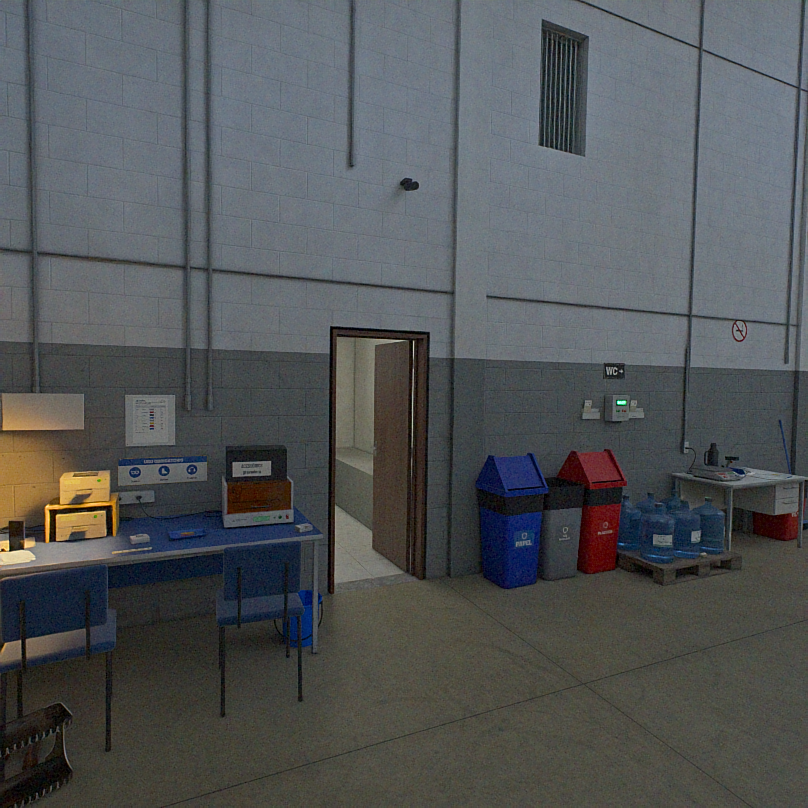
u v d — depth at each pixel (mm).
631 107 5127
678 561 4523
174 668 2999
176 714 2589
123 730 2468
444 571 4476
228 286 3661
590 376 5057
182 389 3567
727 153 5724
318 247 3911
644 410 5374
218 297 3637
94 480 3001
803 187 6302
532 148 4668
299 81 3804
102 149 3318
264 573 2617
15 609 2147
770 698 2799
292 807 2036
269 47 3709
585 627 3576
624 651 3263
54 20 3190
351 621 3612
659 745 2418
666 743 2432
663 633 3508
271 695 2753
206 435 3642
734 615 3804
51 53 3190
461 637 3408
